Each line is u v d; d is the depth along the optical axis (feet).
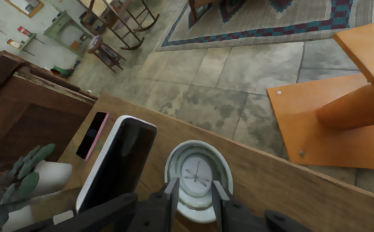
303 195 0.337
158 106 3.231
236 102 2.257
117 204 0.175
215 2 4.052
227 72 2.638
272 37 2.455
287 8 2.580
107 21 11.880
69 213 0.477
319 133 1.526
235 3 3.513
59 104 1.151
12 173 0.735
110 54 5.598
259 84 2.193
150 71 4.176
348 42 0.881
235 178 0.429
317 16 2.189
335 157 1.379
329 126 1.483
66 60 10.149
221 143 0.501
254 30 2.745
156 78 3.824
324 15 2.140
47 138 1.159
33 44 8.398
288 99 1.845
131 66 5.073
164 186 0.288
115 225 0.171
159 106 3.212
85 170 0.863
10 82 0.873
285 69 2.087
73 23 9.640
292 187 0.354
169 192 0.231
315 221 0.309
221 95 2.469
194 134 0.576
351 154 1.332
